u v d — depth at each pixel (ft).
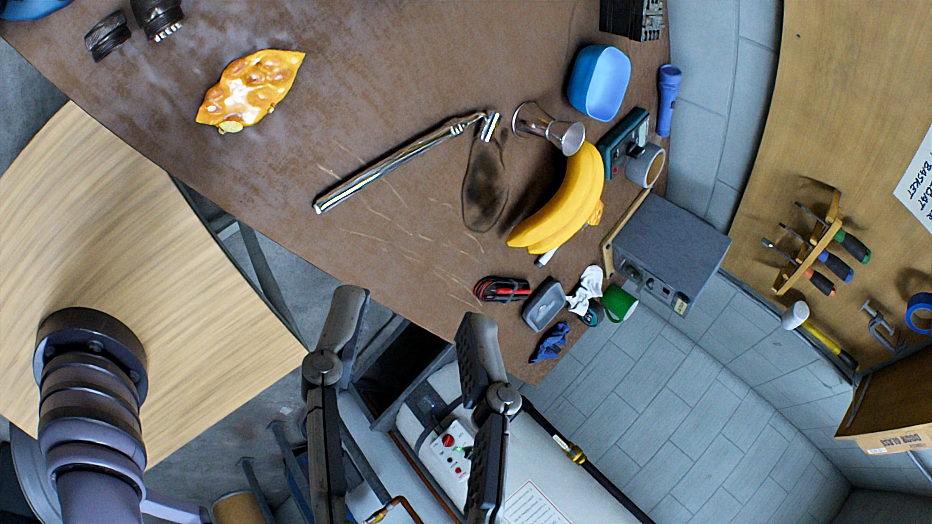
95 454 0.687
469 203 1.433
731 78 1.547
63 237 0.839
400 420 5.188
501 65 1.127
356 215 1.127
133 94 0.525
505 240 1.745
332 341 0.340
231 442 5.271
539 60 1.214
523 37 1.106
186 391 1.607
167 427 1.616
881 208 0.974
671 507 4.408
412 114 1.040
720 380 4.912
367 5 0.755
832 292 1.588
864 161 0.957
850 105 0.853
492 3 0.954
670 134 2.419
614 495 3.296
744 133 1.781
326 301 5.047
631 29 1.173
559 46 1.229
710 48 1.504
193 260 1.319
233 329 1.636
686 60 1.729
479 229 1.568
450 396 4.902
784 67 1.115
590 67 1.221
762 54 1.223
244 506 5.905
